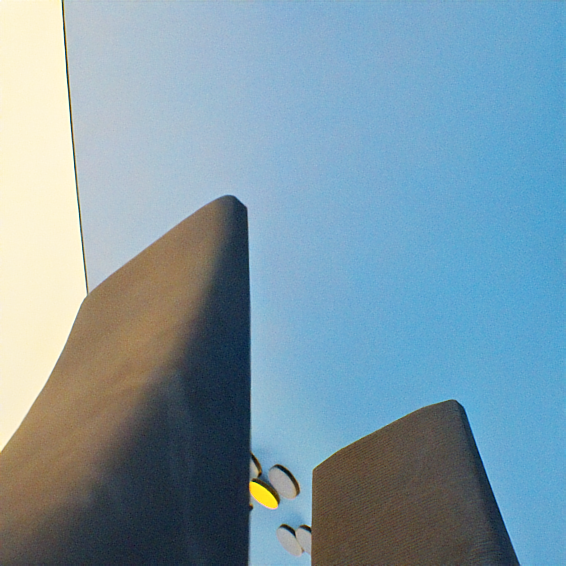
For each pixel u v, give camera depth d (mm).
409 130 321
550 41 258
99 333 69
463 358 356
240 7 358
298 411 474
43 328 603
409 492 87
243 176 413
